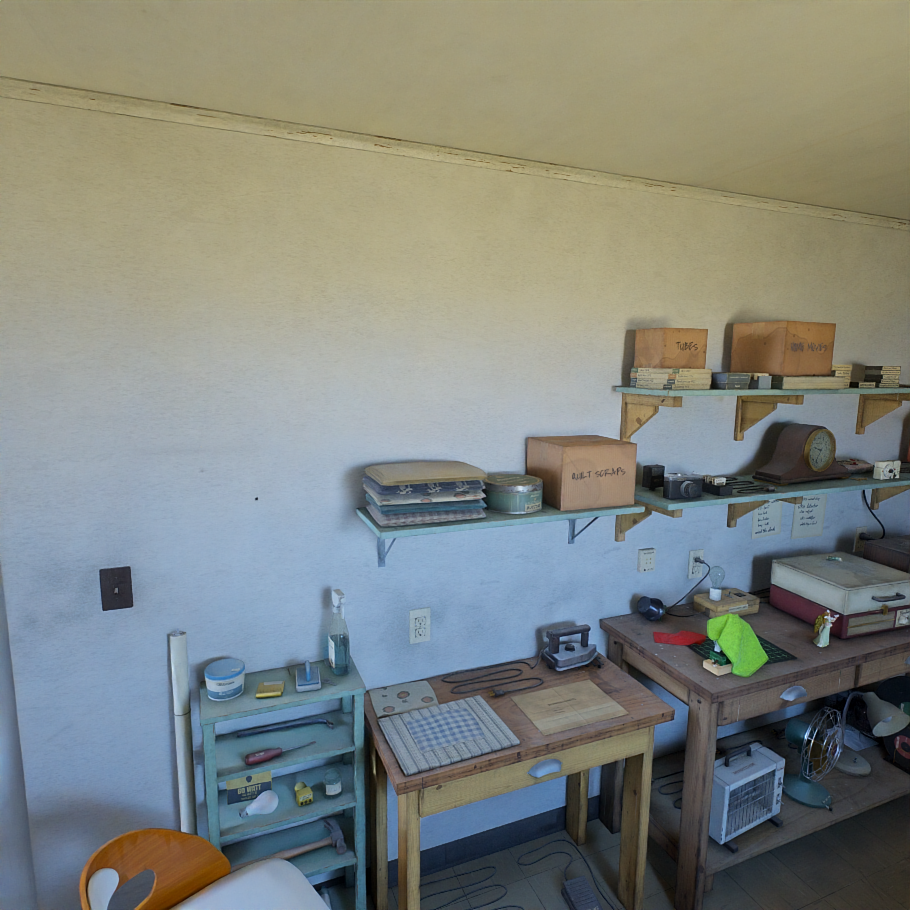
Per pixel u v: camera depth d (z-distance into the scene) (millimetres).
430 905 2047
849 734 2693
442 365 1917
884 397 2596
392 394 1868
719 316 2324
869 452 2781
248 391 1705
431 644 2046
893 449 2845
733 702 1866
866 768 2438
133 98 1474
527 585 2161
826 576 2221
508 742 1689
